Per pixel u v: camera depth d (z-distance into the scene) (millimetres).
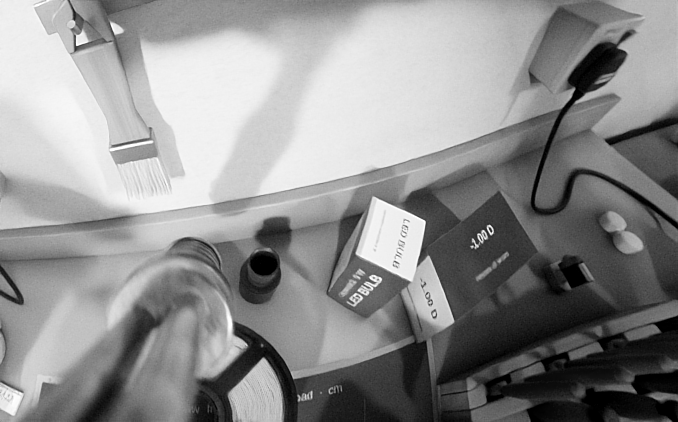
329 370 196
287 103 214
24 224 422
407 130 192
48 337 373
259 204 294
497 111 115
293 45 179
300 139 237
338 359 197
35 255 454
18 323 405
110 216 374
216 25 185
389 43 147
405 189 227
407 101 173
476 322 94
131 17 194
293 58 186
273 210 292
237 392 197
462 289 101
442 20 108
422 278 152
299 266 285
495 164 142
